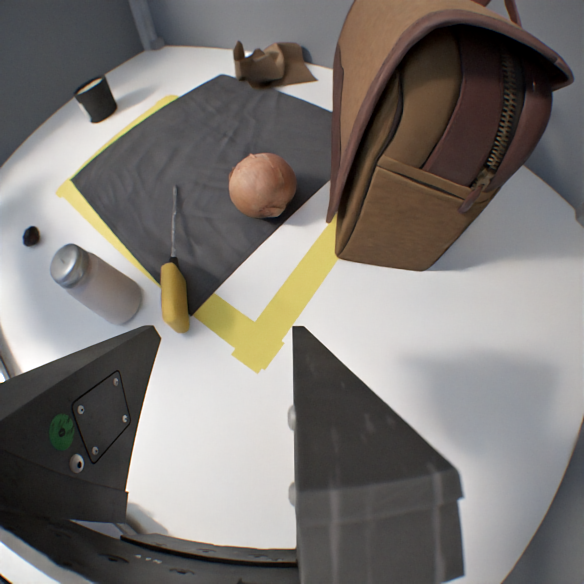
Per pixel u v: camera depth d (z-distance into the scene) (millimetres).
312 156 364
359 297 289
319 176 350
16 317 284
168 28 533
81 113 474
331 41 413
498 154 130
